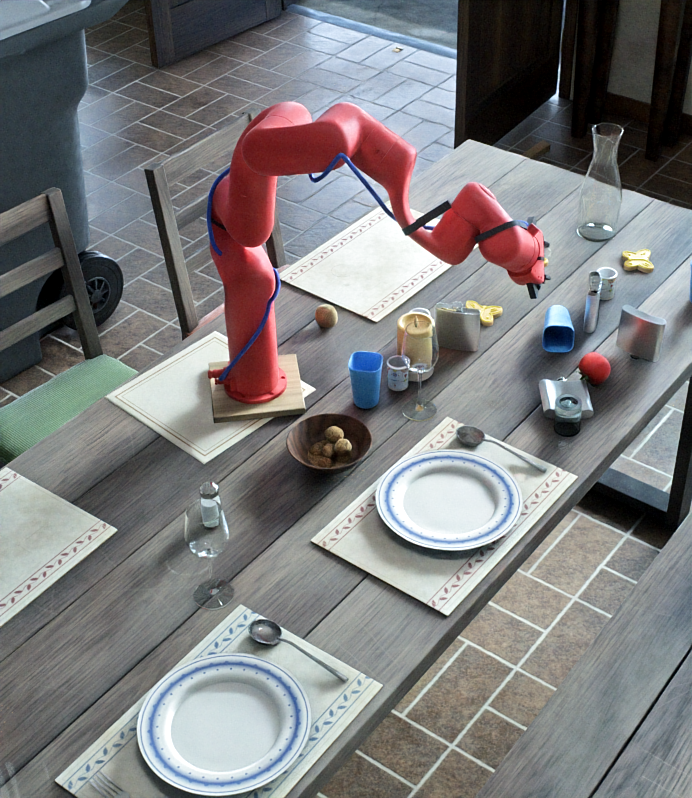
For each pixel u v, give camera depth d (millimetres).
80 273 3119
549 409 2524
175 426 2552
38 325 3083
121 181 4869
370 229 3099
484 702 2956
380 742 2877
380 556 2257
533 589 3221
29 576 2239
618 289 2887
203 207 3243
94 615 2173
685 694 2403
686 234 3059
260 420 2560
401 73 5542
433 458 2424
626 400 2583
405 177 2197
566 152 4965
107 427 2555
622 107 5167
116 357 4010
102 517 2357
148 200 4754
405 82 5472
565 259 2987
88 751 1954
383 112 5261
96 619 2166
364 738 2011
